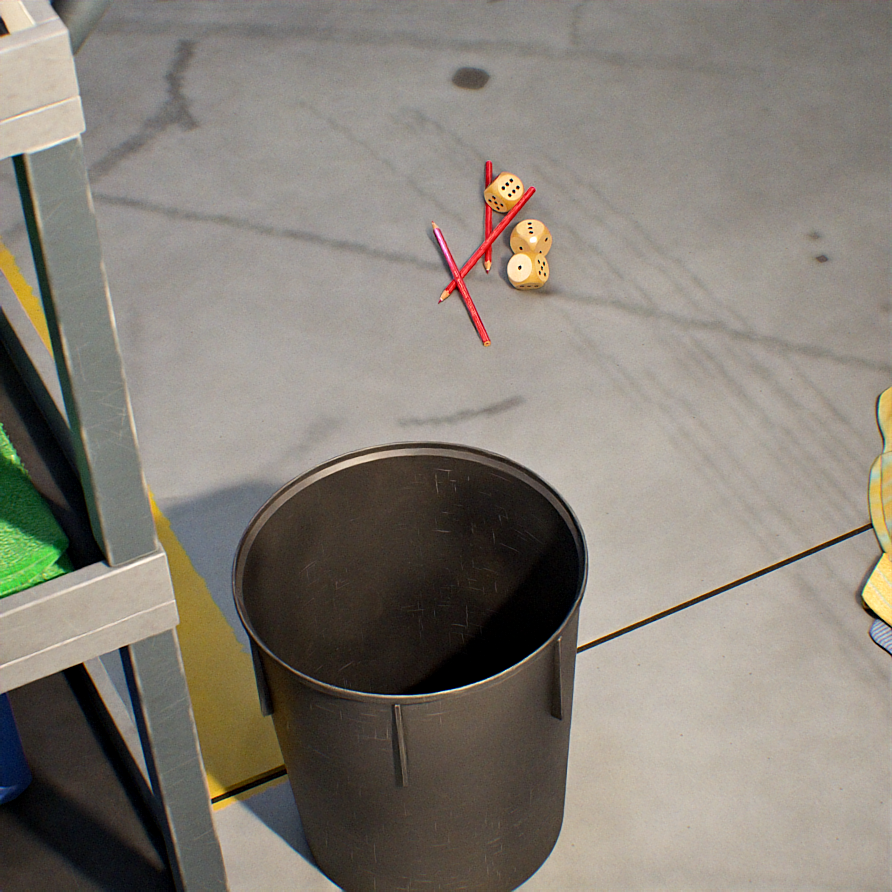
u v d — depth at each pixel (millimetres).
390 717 1538
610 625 1915
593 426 2089
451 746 1566
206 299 2250
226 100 2492
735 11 2562
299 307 2233
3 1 1056
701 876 1726
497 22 2571
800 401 2096
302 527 1692
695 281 2226
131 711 1877
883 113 2409
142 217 2351
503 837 1667
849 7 2558
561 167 2369
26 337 1356
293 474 2067
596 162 2372
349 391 2142
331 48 2552
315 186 2370
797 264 2237
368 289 2246
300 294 2247
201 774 1344
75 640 1230
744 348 2153
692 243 2268
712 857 1738
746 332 2169
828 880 1715
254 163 2406
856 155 2358
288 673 1544
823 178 2333
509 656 1788
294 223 2328
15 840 1534
